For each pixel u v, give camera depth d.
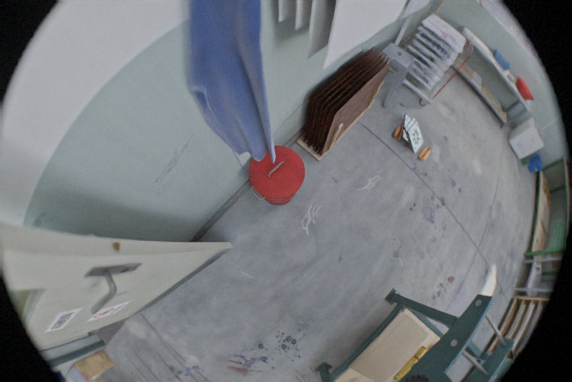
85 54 0.170
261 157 0.865
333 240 1.293
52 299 0.181
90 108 0.248
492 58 1.107
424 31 1.040
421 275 1.207
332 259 1.262
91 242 0.243
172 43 0.302
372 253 1.264
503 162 1.433
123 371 0.964
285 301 1.199
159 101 0.389
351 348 1.094
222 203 1.204
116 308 0.563
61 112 0.193
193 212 0.961
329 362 1.071
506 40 0.820
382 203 1.347
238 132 0.727
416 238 1.278
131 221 0.583
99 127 0.293
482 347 0.922
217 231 1.314
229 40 0.344
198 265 0.980
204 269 1.251
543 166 1.199
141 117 0.377
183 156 0.612
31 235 0.116
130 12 0.181
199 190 0.861
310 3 0.349
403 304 0.978
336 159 1.428
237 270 1.251
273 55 0.575
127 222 0.566
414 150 1.394
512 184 1.364
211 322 1.158
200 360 1.072
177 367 1.040
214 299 1.201
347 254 1.268
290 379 1.038
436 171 1.403
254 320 1.166
